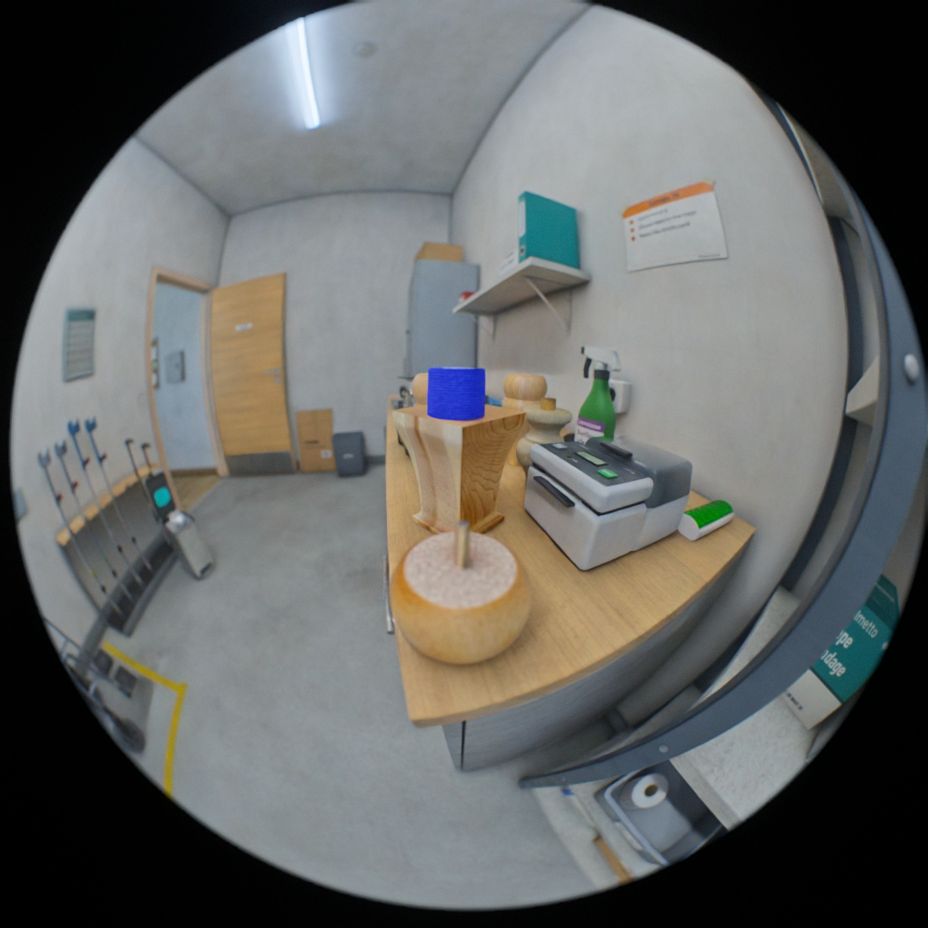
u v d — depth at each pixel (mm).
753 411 297
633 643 174
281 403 2226
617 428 671
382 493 2236
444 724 130
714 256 286
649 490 244
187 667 413
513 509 393
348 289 2207
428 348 1651
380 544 1591
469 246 1733
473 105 756
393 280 2311
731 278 271
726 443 362
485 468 305
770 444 265
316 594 1120
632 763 107
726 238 240
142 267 520
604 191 488
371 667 797
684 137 161
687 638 388
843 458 108
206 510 1581
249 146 559
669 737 89
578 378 814
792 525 209
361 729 523
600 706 344
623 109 229
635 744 128
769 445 267
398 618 155
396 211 2027
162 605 609
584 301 722
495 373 1492
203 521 1435
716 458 386
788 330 190
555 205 595
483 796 316
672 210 325
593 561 252
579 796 146
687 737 73
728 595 318
